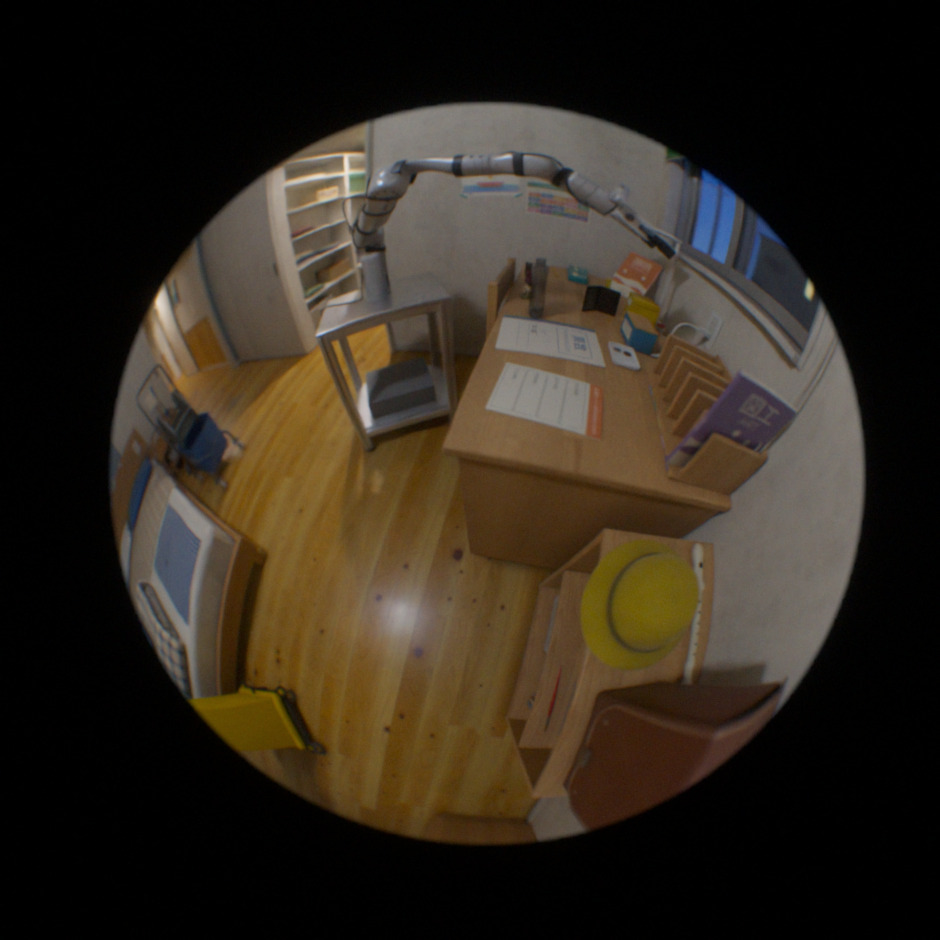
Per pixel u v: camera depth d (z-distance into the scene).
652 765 0.087
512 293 0.797
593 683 0.331
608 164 0.405
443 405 1.281
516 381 0.544
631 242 0.801
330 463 1.288
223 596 0.652
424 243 1.051
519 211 0.820
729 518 0.415
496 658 0.874
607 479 0.441
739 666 0.204
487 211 0.845
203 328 1.417
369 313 0.764
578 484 0.490
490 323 0.797
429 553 1.085
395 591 0.997
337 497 1.194
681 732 0.096
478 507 0.663
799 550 0.175
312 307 1.886
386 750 0.585
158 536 0.534
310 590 0.958
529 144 0.402
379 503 1.188
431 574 1.042
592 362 0.591
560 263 1.051
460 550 1.096
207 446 0.992
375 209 0.360
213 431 1.041
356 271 1.988
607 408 0.521
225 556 0.722
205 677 0.321
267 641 0.779
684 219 0.459
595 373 0.577
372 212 0.374
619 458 0.460
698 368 0.422
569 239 0.909
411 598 0.987
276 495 1.181
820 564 0.111
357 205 1.529
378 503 1.188
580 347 0.622
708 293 0.451
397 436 1.375
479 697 0.782
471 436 0.475
